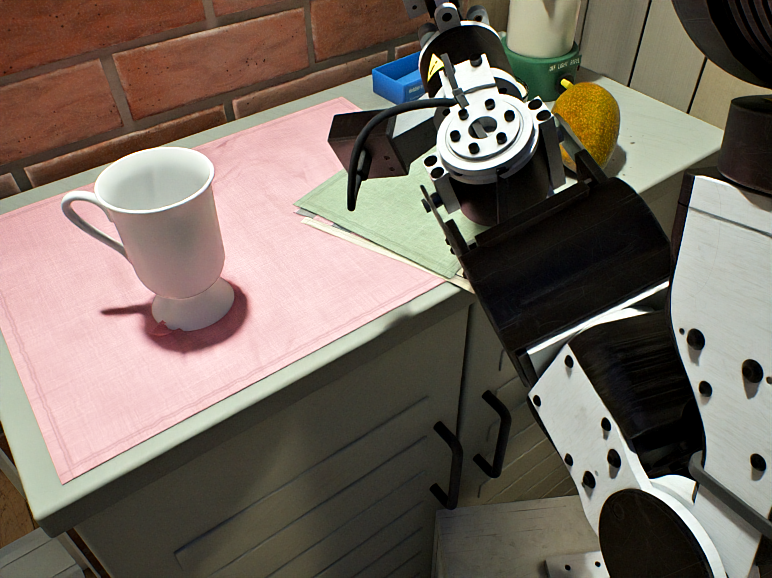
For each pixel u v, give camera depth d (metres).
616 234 0.297
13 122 0.635
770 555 0.207
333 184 0.651
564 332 0.291
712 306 0.209
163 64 0.690
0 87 0.613
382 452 0.653
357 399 0.568
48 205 0.640
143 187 0.486
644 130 0.727
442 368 0.629
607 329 0.264
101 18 0.630
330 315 0.522
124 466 0.426
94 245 0.593
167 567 0.538
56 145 0.673
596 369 0.259
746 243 0.194
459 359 0.639
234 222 0.614
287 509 0.603
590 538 0.759
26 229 0.612
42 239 0.600
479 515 0.782
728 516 0.216
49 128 0.659
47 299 0.541
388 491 0.714
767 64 0.193
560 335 0.291
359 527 0.714
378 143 0.394
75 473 0.421
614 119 0.631
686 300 0.219
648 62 0.893
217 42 0.712
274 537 0.613
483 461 0.801
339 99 0.790
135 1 0.639
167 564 0.536
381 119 0.358
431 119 0.394
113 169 0.463
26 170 0.669
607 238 0.298
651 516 0.236
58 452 0.433
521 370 0.314
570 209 0.316
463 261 0.319
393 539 0.802
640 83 0.917
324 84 0.830
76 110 0.665
